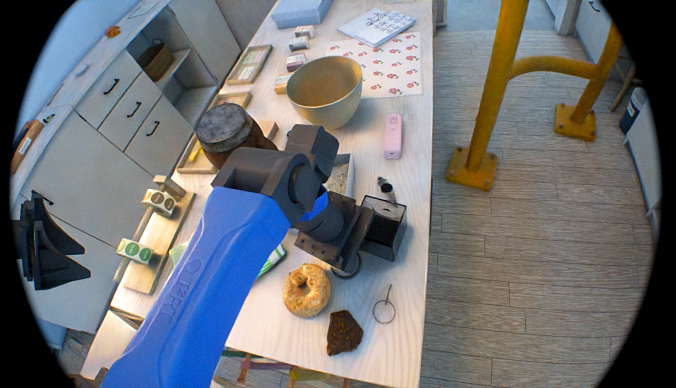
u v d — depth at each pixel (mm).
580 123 1420
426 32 847
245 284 229
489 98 1034
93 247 1403
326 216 355
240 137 540
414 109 688
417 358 420
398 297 475
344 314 475
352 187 606
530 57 1268
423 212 544
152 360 167
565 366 941
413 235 525
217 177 255
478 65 1882
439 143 1616
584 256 1128
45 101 1373
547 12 2054
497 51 874
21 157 1095
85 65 1427
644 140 1111
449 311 1161
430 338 1124
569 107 1501
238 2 2205
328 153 347
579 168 1338
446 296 1194
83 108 1307
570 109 1493
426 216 539
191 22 1959
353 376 427
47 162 1152
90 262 1385
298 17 1002
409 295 472
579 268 1110
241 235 216
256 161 257
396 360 426
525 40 1922
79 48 1529
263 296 529
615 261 1076
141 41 1965
